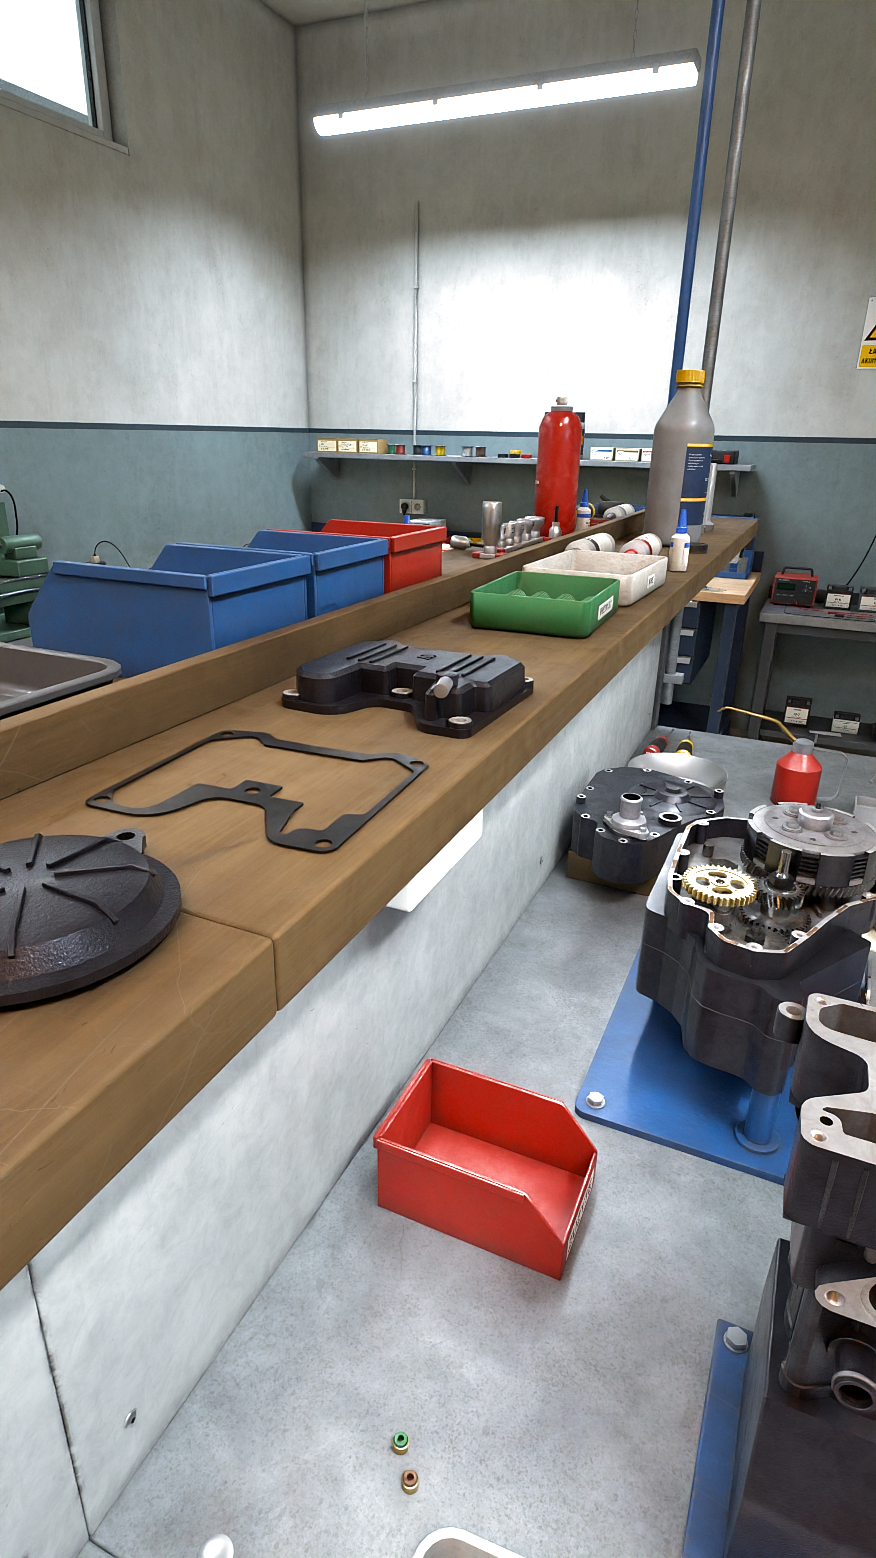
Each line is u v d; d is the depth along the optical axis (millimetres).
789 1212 388
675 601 892
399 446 4561
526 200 4102
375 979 739
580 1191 692
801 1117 385
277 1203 643
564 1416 566
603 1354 605
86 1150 204
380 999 757
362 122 3514
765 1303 526
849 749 4319
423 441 4716
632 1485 530
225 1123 556
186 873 304
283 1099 623
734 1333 606
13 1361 416
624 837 1142
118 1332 489
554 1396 578
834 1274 389
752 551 4032
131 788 375
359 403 4798
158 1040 223
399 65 4137
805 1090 452
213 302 4086
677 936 827
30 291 3194
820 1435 430
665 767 1625
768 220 3731
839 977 781
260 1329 617
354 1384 583
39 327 3254
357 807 360
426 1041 888
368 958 718
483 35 3948
